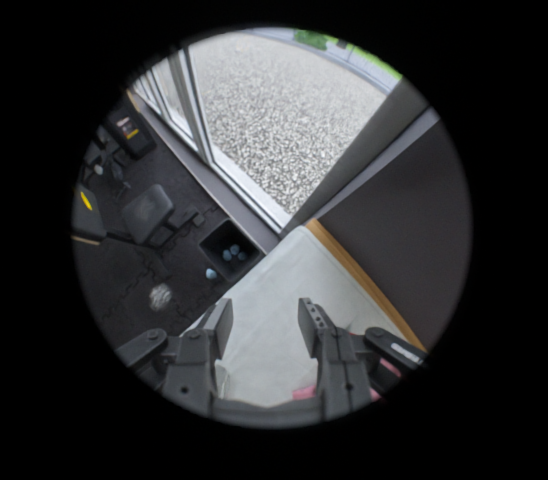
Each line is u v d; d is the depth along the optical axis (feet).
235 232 3.062
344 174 1.119
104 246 3.046
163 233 3.508
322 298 0.815
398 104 0.474
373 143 0.753
